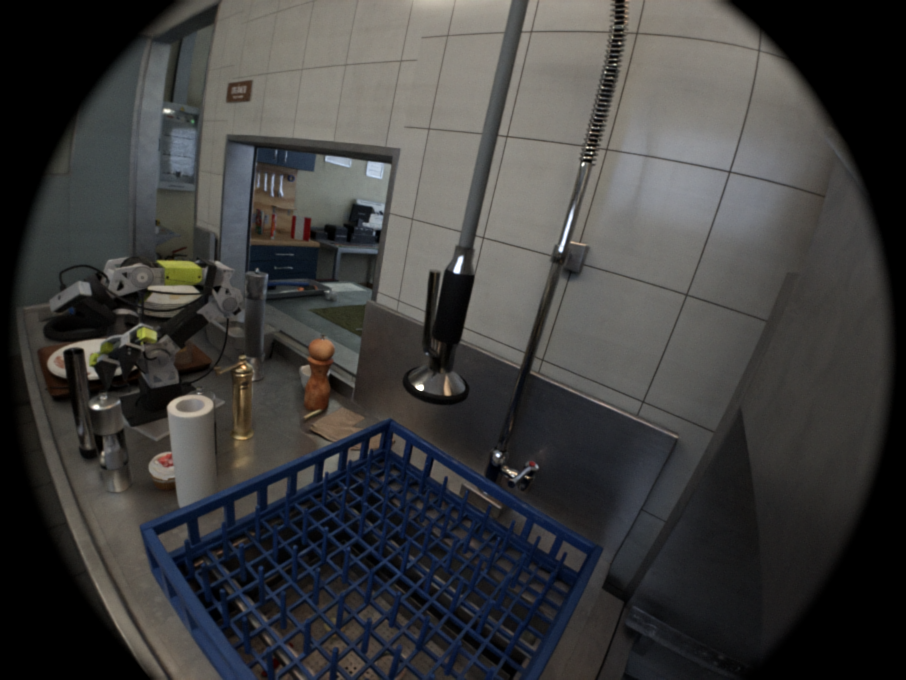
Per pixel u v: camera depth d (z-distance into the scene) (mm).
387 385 990
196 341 1212
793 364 333
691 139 562
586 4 602
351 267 4532
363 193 4268
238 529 601
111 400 568
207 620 382
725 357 590
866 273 217
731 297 571
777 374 377
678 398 642
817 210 481
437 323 430
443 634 519
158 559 433
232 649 361
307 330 1343
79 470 619
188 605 392
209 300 850
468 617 575
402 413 976
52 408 739
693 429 635
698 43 522
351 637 698
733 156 533
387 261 968
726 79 513
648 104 586
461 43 751
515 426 793
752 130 510
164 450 737
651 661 622
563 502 759
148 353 772
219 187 1403
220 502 553
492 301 817
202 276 807
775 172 505
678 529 578
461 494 824
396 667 436
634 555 728
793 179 492
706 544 555
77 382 600
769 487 267
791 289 452
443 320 424
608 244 666
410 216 903
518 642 528
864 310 206
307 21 996
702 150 556
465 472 750
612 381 703
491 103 356
